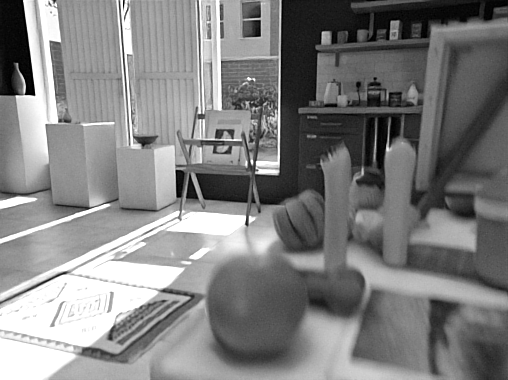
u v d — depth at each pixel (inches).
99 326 80.08
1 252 119.80
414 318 20.41
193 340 18.59
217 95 175.50
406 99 138.42
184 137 178.56
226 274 16.91
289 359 17.28
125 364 68.97
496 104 30.81
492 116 31.25
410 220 32.84
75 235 133.44
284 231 28.53
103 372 67.20
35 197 184.99
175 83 175.46
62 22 186.89
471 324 19.97
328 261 25.12
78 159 162.76
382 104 149.81
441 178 34.46
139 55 178.21
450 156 33.79
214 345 18.21
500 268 23.06
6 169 190.25
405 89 147.26
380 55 147.90
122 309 86.19
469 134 32.25
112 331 78.28
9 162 189.09
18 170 188.51
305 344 18.30
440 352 17.80
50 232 136.74
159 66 176.12
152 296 91.52
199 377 16.20
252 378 16.13
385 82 148.86
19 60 196.65
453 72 31.69
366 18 147.57
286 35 156.99
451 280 24.77
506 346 18.34
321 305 21.68
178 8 169.31
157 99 179.55
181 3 168.99
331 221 24.60
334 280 20.76
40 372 67.82
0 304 89.68
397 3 133.60
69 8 184.70
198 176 178.72
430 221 36.39
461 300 22.25
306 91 158.17
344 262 25.24
